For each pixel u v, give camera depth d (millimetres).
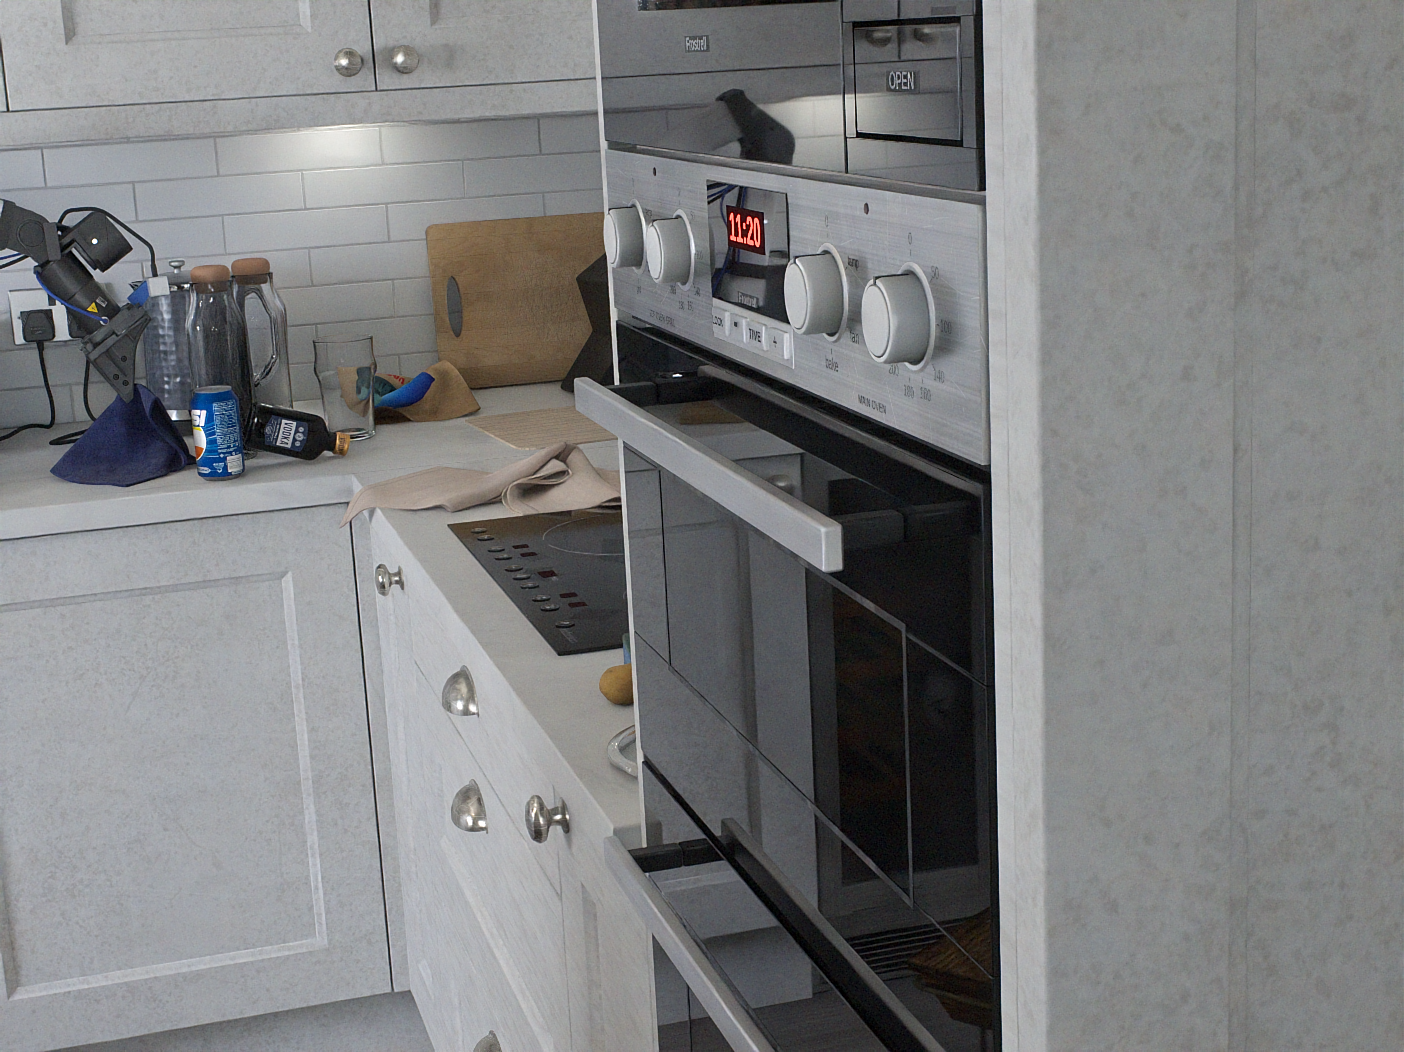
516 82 3084
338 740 2909
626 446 1417
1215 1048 884
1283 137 815
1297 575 858
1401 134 830
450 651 2288
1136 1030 870
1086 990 859
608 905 1649
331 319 3411
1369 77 821
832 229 986
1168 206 797
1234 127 799
